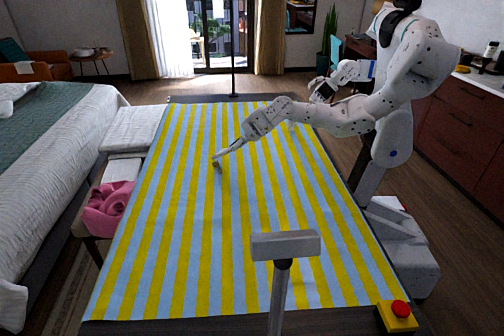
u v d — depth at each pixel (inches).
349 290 30.37
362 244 35.42
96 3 163.45
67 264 70.37
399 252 54.55
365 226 37.87
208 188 44.75
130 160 72.45
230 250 34.91
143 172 47.98
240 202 42.04
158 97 161.18
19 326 45.62
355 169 52.99
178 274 32.22
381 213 61.41
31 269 56.79
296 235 14.39
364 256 33.93
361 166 50.78
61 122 80.41
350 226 37.91
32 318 59.40
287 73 195.31
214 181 46.11
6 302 44.70
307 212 39.97
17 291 46.08
